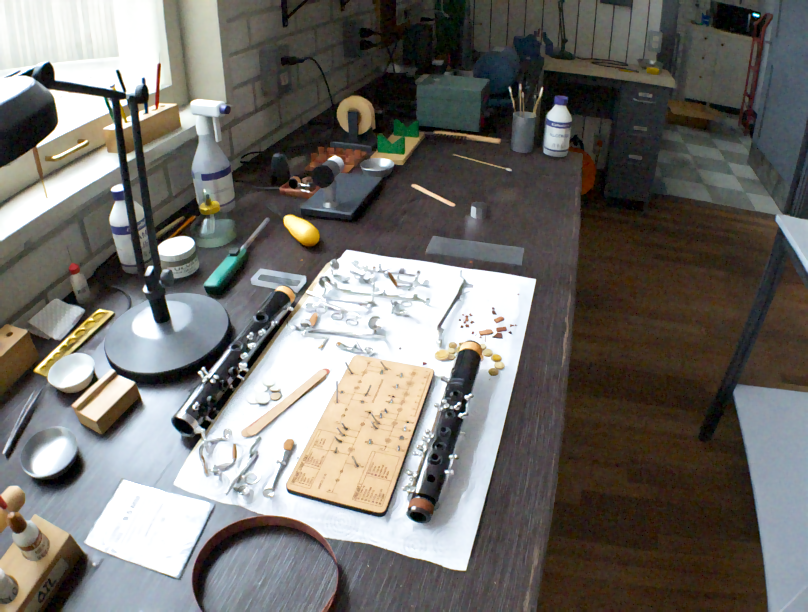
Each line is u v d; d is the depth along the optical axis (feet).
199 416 1.786
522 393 1.996
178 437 1.792
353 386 1.976
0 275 2.128
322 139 4.418
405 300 2.468
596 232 9.206
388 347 2.198
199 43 3.499
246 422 1.845
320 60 4.969
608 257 8.494
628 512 4.592
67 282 2.557
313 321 2.317
